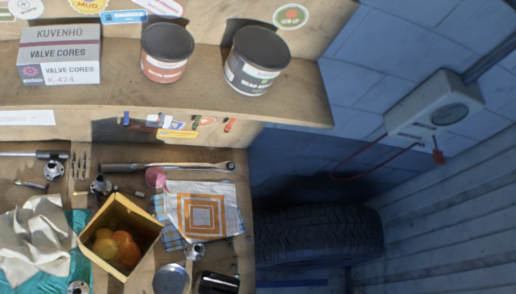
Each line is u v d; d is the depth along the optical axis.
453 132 0.920
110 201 0.913
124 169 1.131
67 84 0.644
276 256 1.405
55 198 1.084
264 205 2.000
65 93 0.639
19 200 1.125
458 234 1.080
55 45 0.585
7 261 1.061
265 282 1.863
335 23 0.554
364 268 1.787
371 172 1.382
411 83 0.726
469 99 0.606
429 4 0.455
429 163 1.201
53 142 1.176
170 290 1.056
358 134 1.062
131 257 0.951
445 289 1.137
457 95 0.607
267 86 0.621
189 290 1.032
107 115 1.006
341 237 1.242
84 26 0.598
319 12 0.536
